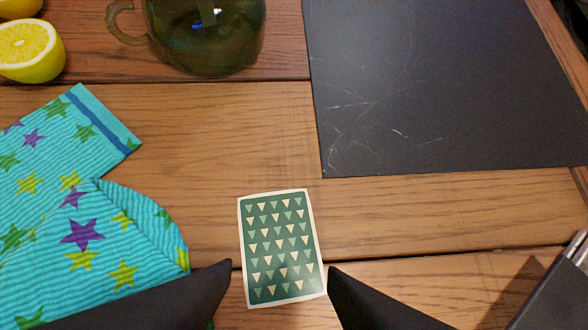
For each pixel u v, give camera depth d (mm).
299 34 312
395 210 240
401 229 234
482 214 244
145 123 257
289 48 303
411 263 224
